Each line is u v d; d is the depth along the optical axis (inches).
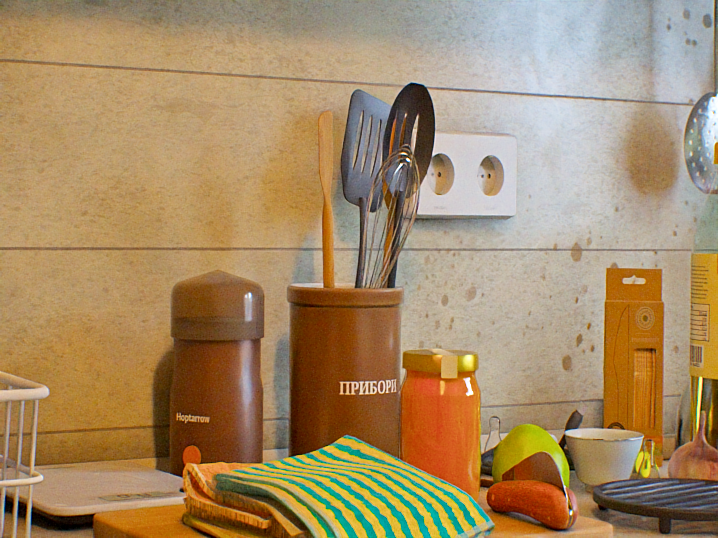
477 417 53.76
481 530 48.10
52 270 63.83
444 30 73.15
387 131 64.83
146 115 65.74
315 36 69.71
